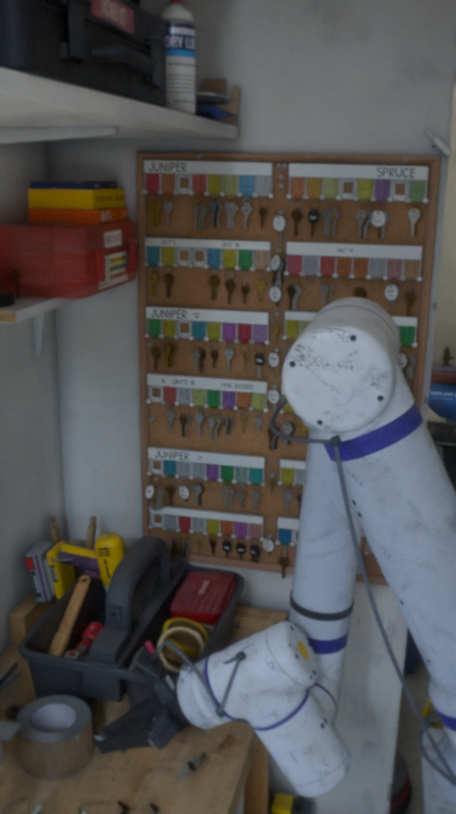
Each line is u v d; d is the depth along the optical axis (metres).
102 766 1.338
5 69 0.700
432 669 1.056
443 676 1.041
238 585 1.678
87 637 1.532
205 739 1.408
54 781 1.301
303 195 1.564
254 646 1.137
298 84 1.526
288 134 1.556
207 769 1.335
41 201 1.492
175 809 1.248
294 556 1.796
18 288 1.405
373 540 1.023
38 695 1.476
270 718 1.128
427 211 1.523
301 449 1.721
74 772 1.316
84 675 1.411
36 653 1.428
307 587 1.222
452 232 4.860
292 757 1.137
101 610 1.785
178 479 1.812
